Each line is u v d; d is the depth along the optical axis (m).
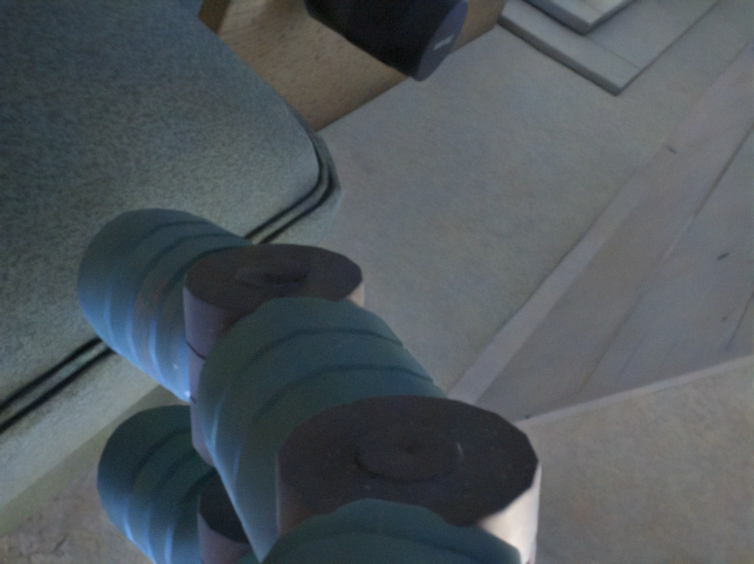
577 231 1.340
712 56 1.983
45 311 0.497
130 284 0.198
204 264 0.189
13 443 0.473
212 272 0.186
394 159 1.303
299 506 0.130
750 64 1.979
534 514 0.136
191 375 0.186
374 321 0.176
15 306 0.484
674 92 1.785
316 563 0.119
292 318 0.169
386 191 1.246
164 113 0.594
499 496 0.130
